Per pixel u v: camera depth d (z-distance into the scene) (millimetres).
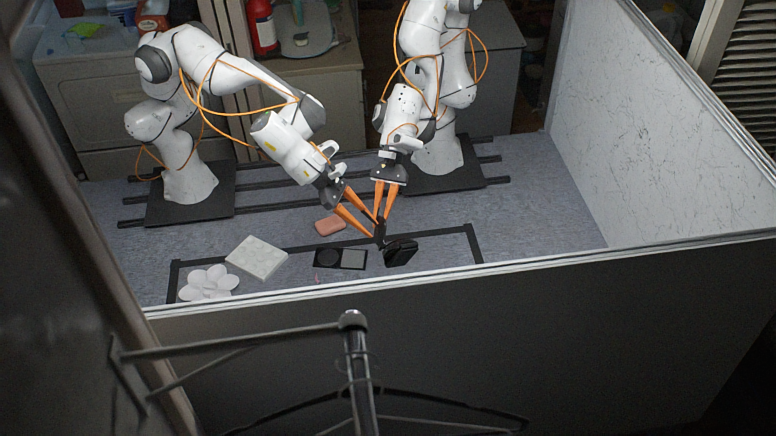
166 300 1873
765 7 1476
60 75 2749
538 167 2247
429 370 1211
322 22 2950
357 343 697
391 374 1201
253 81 1552
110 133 2993
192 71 1536
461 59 1912
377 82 4117
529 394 1340
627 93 1735
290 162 1451
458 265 1939
